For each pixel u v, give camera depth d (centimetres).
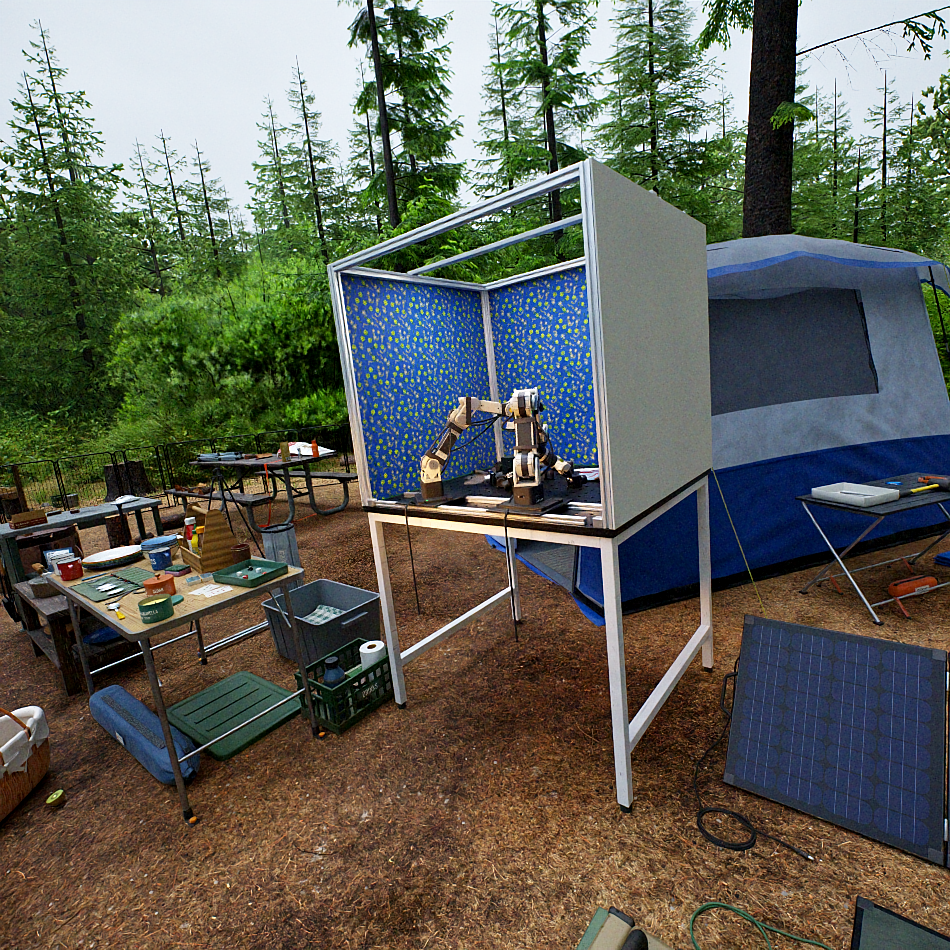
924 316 351.6
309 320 1115.7
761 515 314.5
